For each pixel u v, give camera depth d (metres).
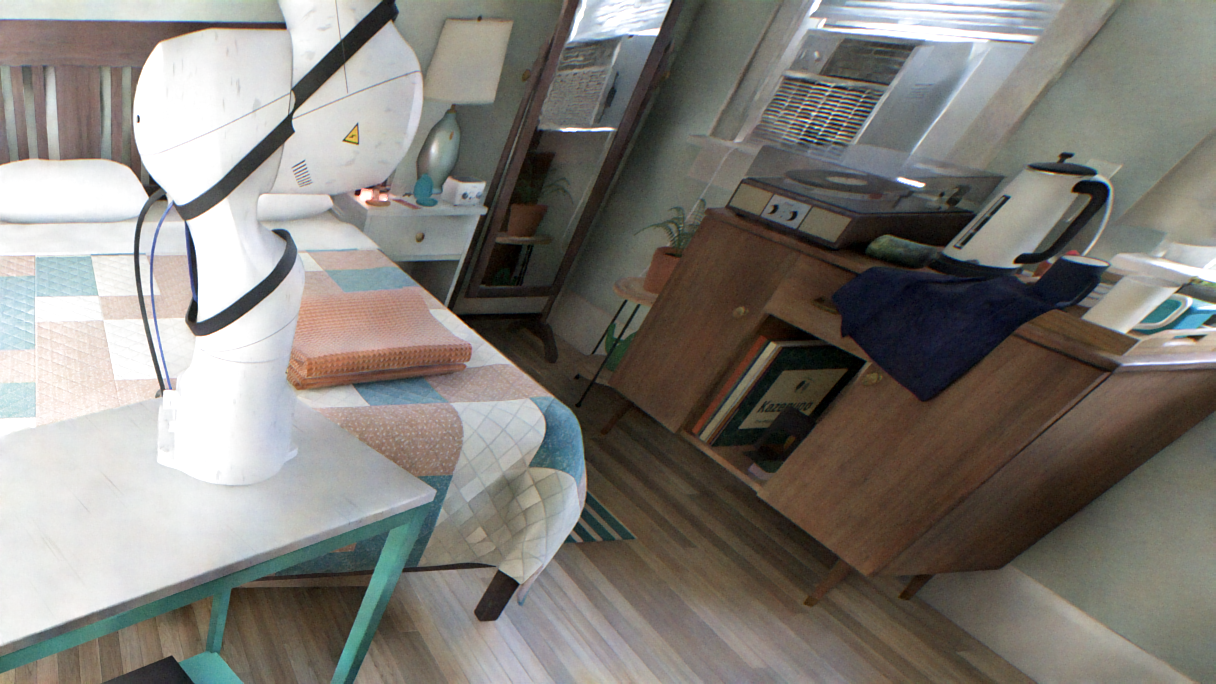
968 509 1.555
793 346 1.917
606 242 2.938
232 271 0.618
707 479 2.351
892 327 1.616
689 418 2.182
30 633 0.602
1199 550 1.449
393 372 1.474
